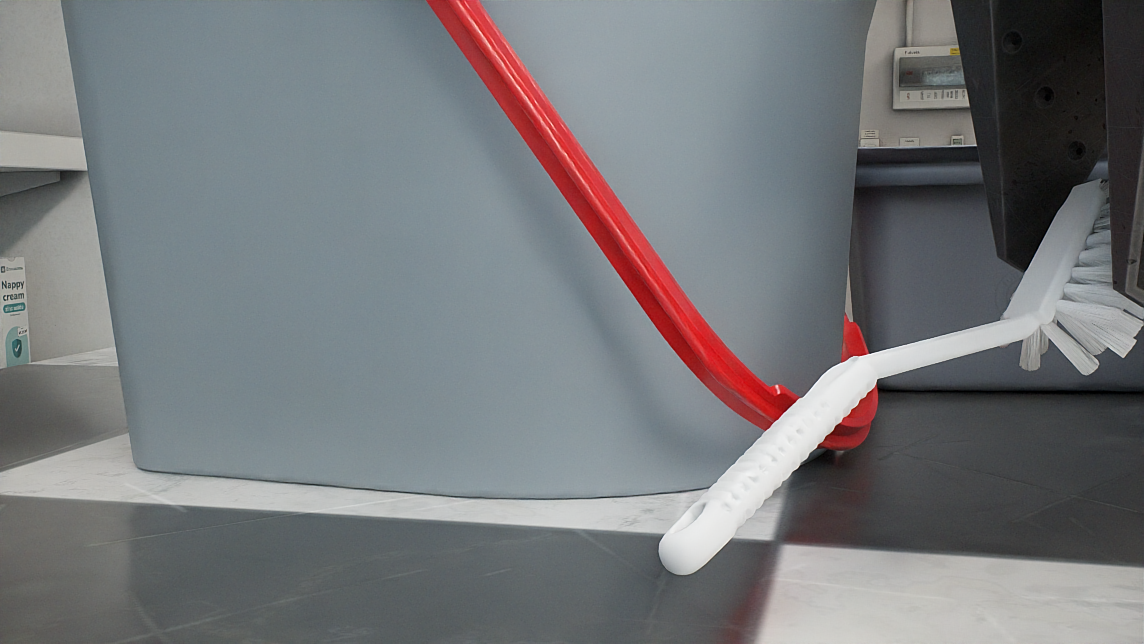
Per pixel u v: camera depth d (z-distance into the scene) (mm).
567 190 388
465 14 383
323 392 447
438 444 433
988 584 330
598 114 407
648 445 430
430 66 412
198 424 471
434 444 434
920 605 313
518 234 414
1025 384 648
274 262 447
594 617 307
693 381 432
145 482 467
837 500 424
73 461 509
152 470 485
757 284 440
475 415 427
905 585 330
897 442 525
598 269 416
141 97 457
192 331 465
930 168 625
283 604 321
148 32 452
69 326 1320
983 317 645
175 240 462
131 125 461
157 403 477
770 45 427
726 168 424
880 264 647
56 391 708
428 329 427
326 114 429
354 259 434
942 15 4726
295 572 349
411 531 391
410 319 429
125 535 391
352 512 416
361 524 400
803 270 458
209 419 469
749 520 399
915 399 637
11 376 776
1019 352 645
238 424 464
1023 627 296
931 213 639
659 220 417
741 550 365
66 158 1245
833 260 479
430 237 421
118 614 315
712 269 428
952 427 558
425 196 420
